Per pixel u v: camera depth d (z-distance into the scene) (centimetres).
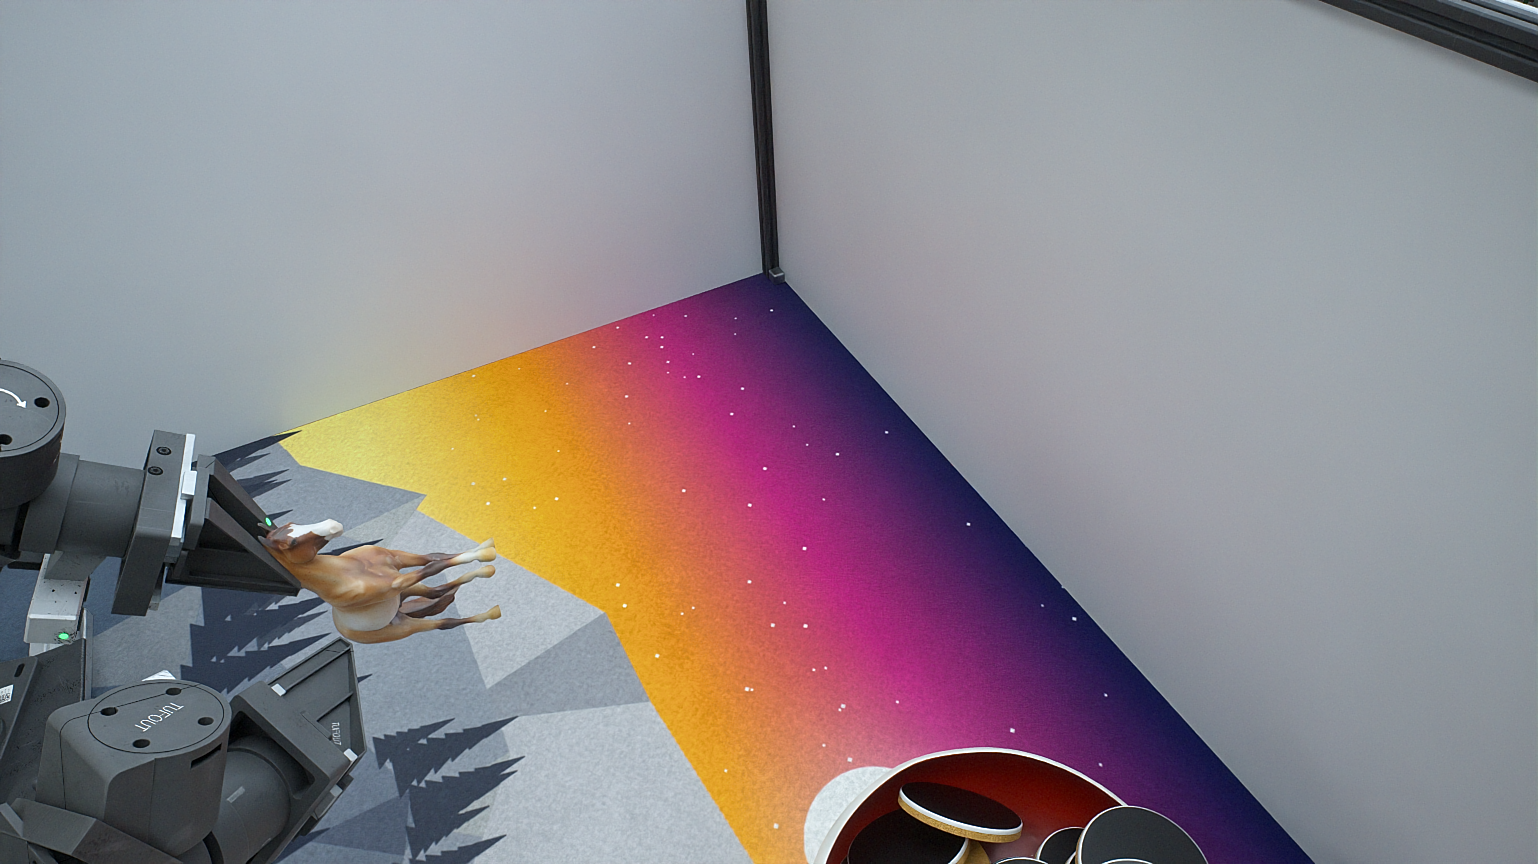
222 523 59.1
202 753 43.0
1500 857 62.2
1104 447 85.3
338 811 86.7
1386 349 56.8
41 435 49.4
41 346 103.7
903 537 106.3
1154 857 69.2
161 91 94.0
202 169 100.0
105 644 101.2
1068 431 89.5
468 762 89.5
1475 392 52.8
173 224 102.1
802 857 81.7
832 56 105.2
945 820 72.2
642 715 92.1
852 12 98.1
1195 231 66.9
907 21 89.8
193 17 91.4
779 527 108.2
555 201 121.0
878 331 119.3
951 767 81.0
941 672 93.9
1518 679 56.5
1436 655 61.2
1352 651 67.4
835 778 86.6
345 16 97.2
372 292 117.4
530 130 113.7
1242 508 72.3
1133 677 92.5
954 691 92.3
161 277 104.9
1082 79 71.7
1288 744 77.0
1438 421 55.4
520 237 122.0
